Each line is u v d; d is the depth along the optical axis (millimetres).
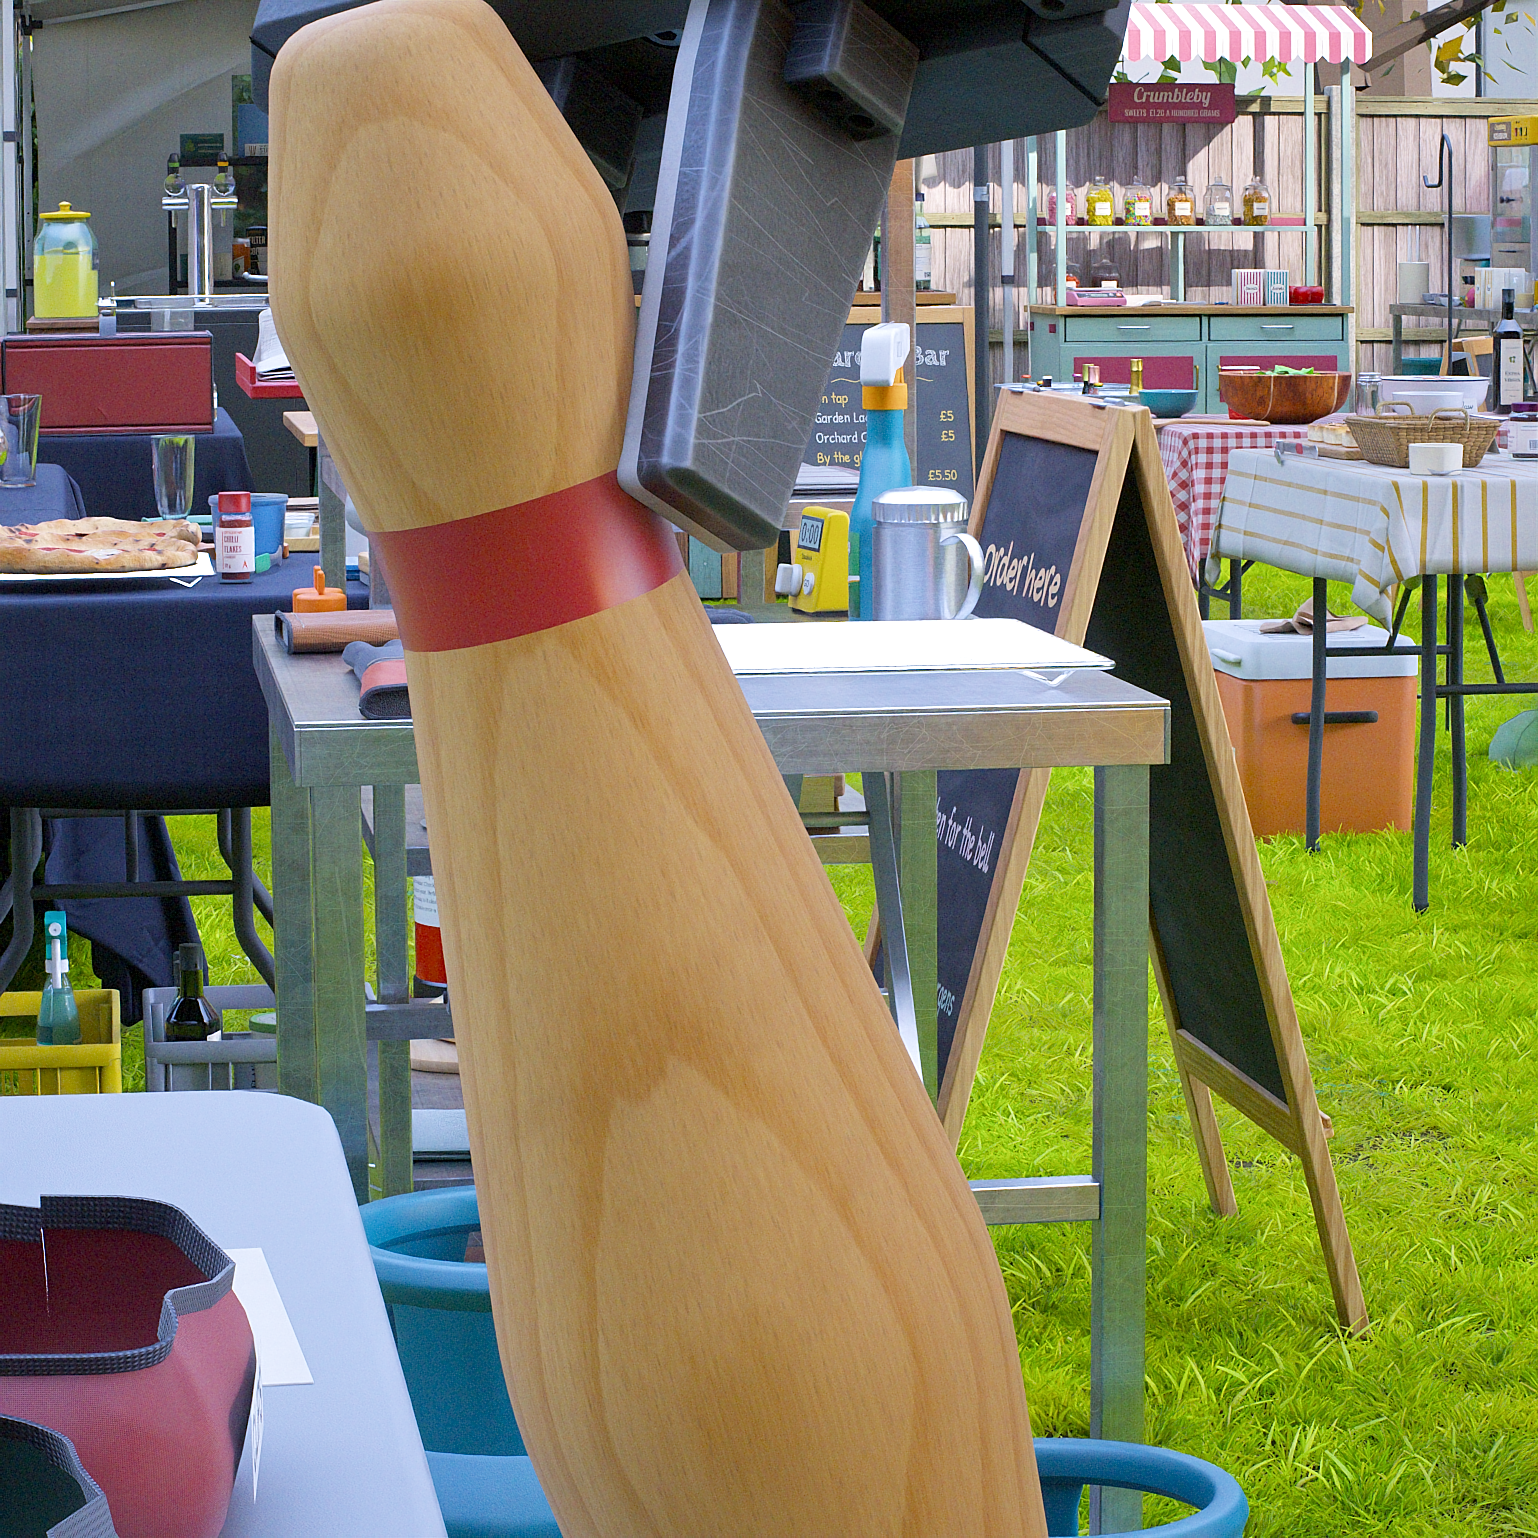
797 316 491
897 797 3449
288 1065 3387
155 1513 1275
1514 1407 4186
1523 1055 5892
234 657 4851
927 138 520
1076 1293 4613
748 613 3353
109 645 4832
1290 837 7891
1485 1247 4796
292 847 3367
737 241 484
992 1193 2752
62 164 15567
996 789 4485
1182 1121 5543
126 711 4834
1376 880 7446
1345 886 7441
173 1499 1278
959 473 11804
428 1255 2611
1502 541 6924
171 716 4841
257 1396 1368
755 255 486
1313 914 7180
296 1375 1540
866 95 492
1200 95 17082
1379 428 7247
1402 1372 4267
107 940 6053
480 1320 2417
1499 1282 4609
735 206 484
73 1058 5235
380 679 2686
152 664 4839
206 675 4842
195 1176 1874
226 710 4844
